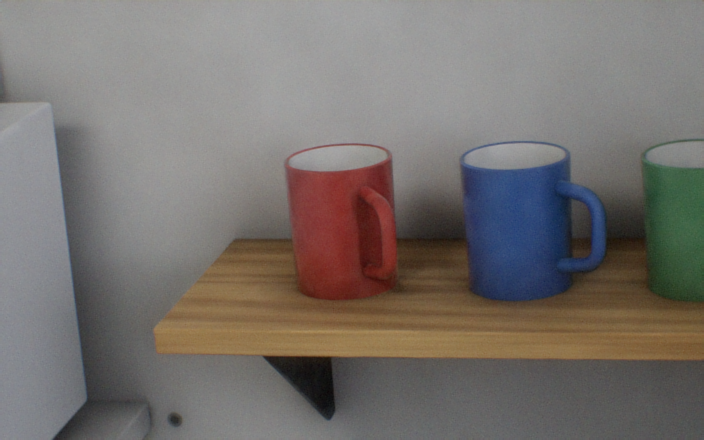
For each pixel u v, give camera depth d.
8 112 1.436
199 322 1.312
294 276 1.395
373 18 1.422
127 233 1.523
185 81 1.472
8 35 1.495
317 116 1.456
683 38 1.372
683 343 1.222
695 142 1.319
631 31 1.379
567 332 1.239
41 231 1.441
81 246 1.536
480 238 1.305
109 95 1.490
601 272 1.351
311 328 1.284
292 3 1.433
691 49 1.373
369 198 1.300
